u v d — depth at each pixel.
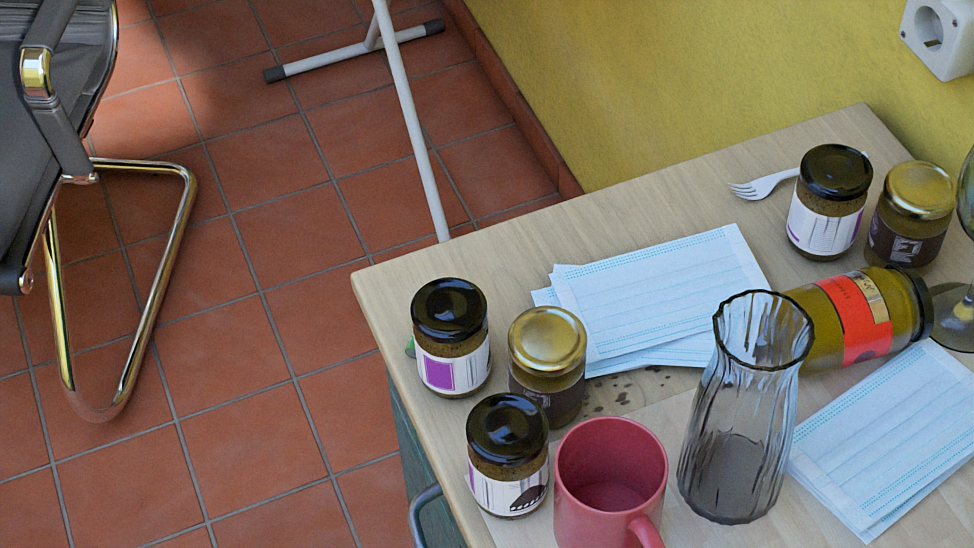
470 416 0.944
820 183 1.077
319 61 2.586
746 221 1.181
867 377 1.057
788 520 0.989
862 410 1.031
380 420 2.074
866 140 1.241
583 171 2.229
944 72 1.098
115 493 2.005
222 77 2.595
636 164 1.975
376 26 2.453
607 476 1.003
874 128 1.250
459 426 1.053
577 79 2.103
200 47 2.655
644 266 1.122
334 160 2.440
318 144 2.470
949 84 1.163
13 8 1.996
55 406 2.111
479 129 2.480
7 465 2.043
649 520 0.901
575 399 1.024
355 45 2.605
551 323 0.996
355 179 2.408
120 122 2.524
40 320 2.223
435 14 2.696
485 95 2.538
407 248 2.298
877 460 0.999
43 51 1.636
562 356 0.978
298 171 2.426
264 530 1.957
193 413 2.096
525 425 0.936
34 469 2.039
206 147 2.474
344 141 2.471
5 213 1.692
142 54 2.647
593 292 1.108
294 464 2.028
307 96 2.553
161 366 2.156
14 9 1.997
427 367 1.035
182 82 2.590
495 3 2.395
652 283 1.108
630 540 0.924
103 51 1.986
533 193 2.372
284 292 2.244
